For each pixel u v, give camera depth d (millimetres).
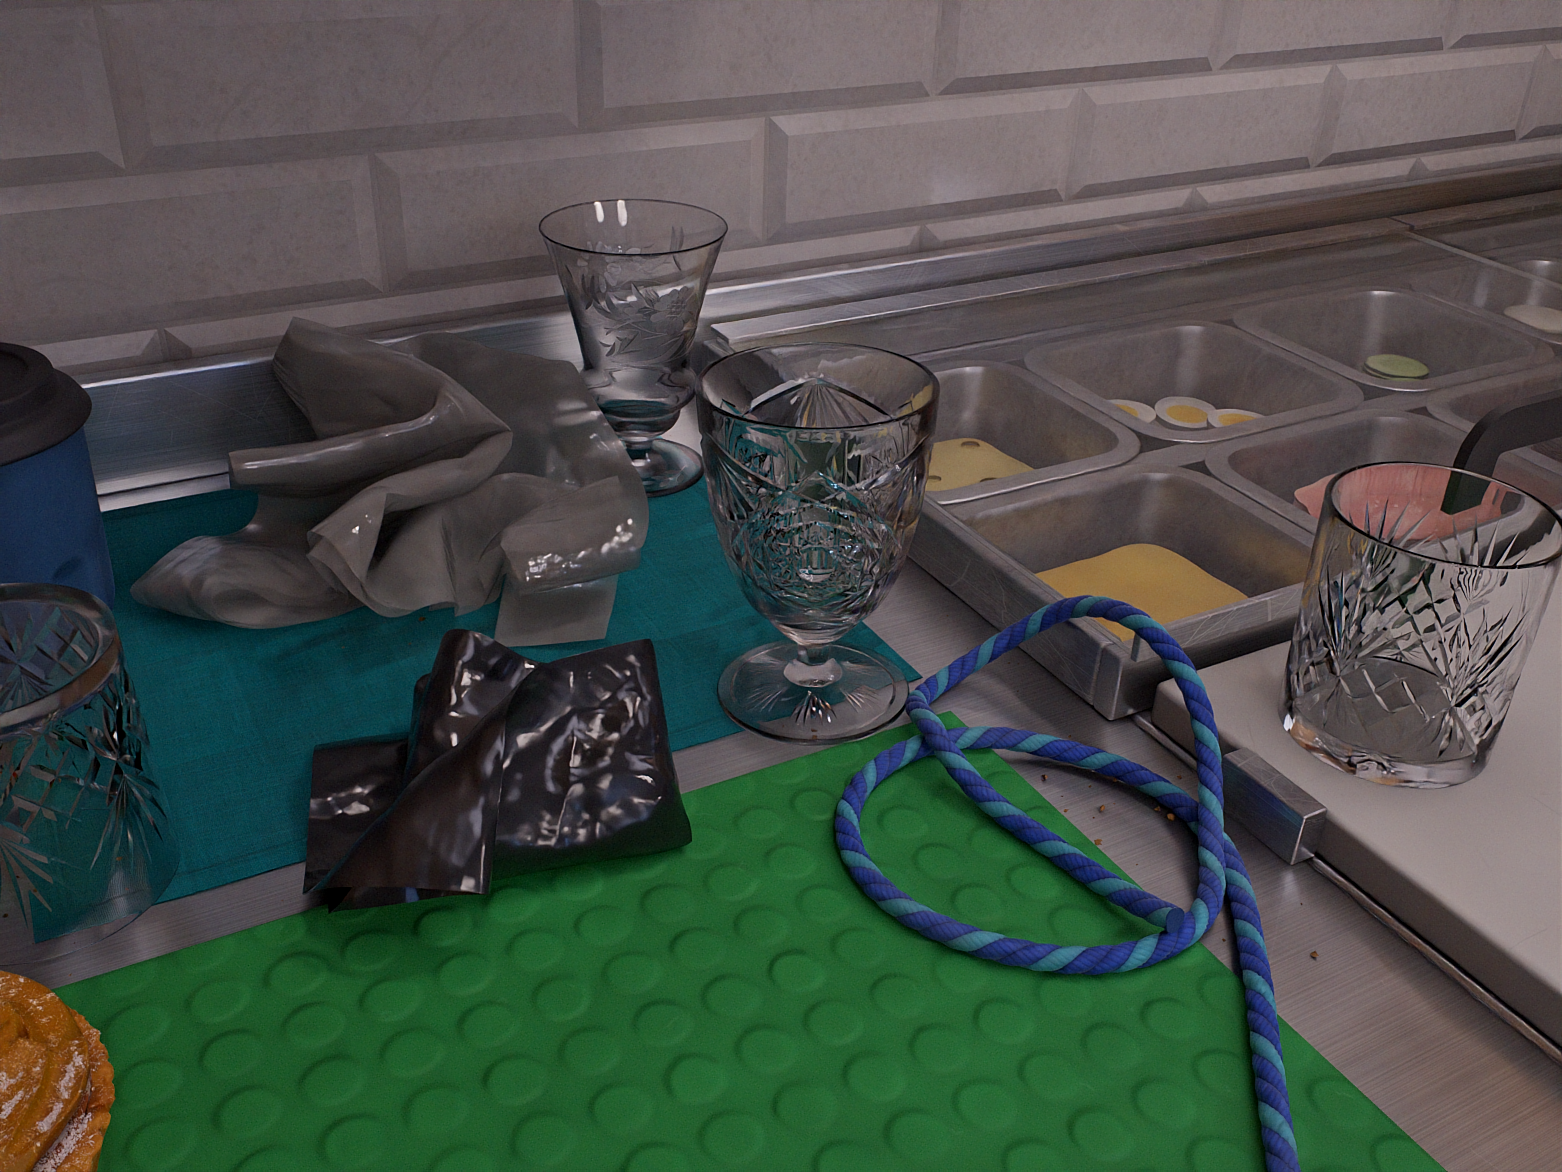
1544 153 1166
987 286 907
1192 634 569
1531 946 450
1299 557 720
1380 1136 407
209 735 552
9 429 509
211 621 621
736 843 505
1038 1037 434
